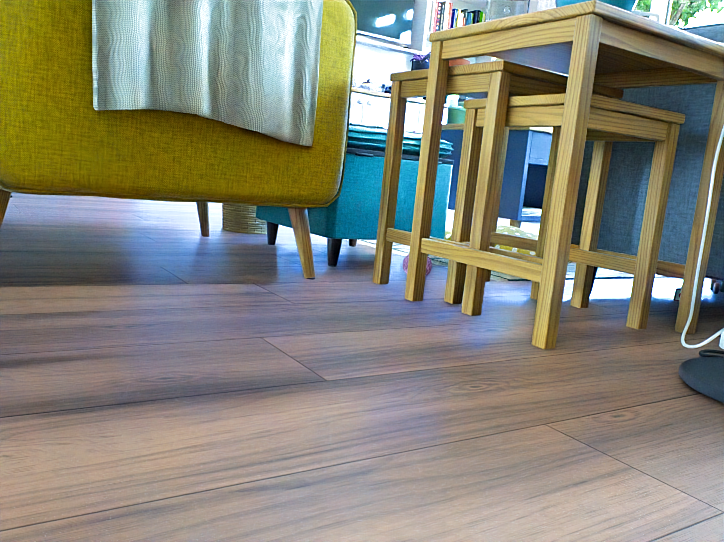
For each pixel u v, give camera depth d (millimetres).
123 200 3057
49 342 805
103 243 1659
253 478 511
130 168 1137
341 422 640
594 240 1367
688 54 1075
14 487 464
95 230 1895
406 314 1161
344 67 1329
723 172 1184
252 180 1264
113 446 542
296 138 1280
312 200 1349
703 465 619
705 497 553
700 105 1276
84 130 1085
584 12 933
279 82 1215
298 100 1264
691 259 1209
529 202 2492
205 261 1530
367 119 4073
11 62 1014
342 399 704
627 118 1105
